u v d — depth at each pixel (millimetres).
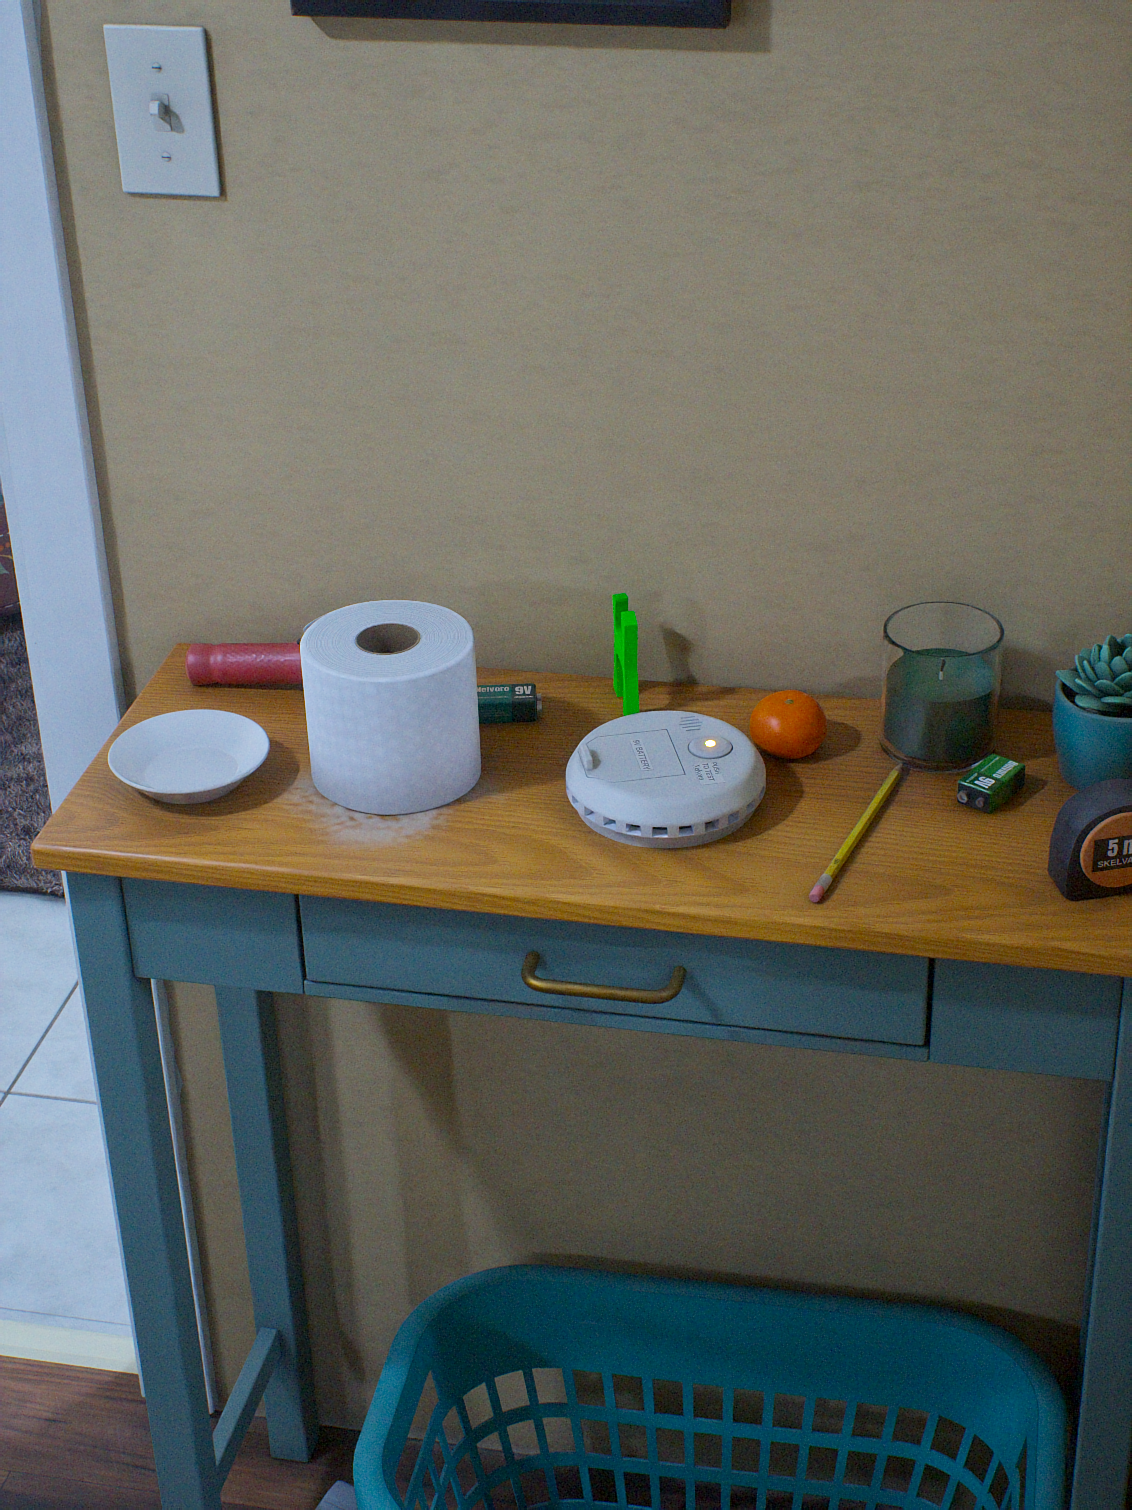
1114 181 1607
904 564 1771
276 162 1719
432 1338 2075
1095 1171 1999
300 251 1748
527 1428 2274
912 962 1607
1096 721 1661
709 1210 2102
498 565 1839
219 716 1778
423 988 1700
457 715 1687
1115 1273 1693
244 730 1766
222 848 1675
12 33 1695
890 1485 2216
